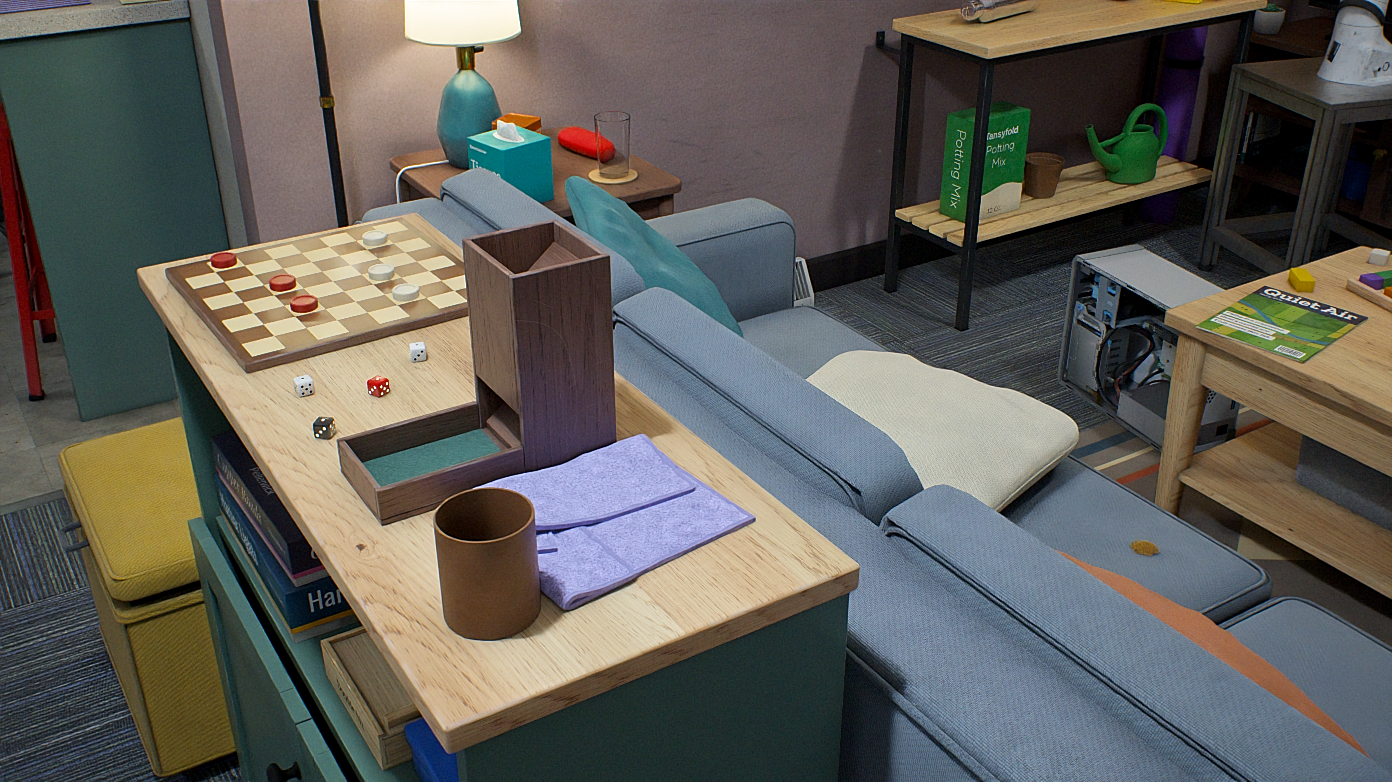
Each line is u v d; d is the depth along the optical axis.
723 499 1.126
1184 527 1.939
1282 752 0.980
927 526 1.247
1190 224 4.168
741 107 3.352
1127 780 1.011
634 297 1.702
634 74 3.151
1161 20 3.409
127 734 2.180
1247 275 3.817
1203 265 3.835
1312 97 3.323
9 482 2.858
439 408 1.275
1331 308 2.503
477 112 2.748
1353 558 2.375
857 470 1.340
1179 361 2.541
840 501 1.353
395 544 1.077
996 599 1.174
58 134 2.817
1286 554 2.611
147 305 3.060
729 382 1.501
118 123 2.872
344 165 2.862
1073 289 3.124
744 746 1.080
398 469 1.165
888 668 1.138
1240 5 3.550
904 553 1.268
